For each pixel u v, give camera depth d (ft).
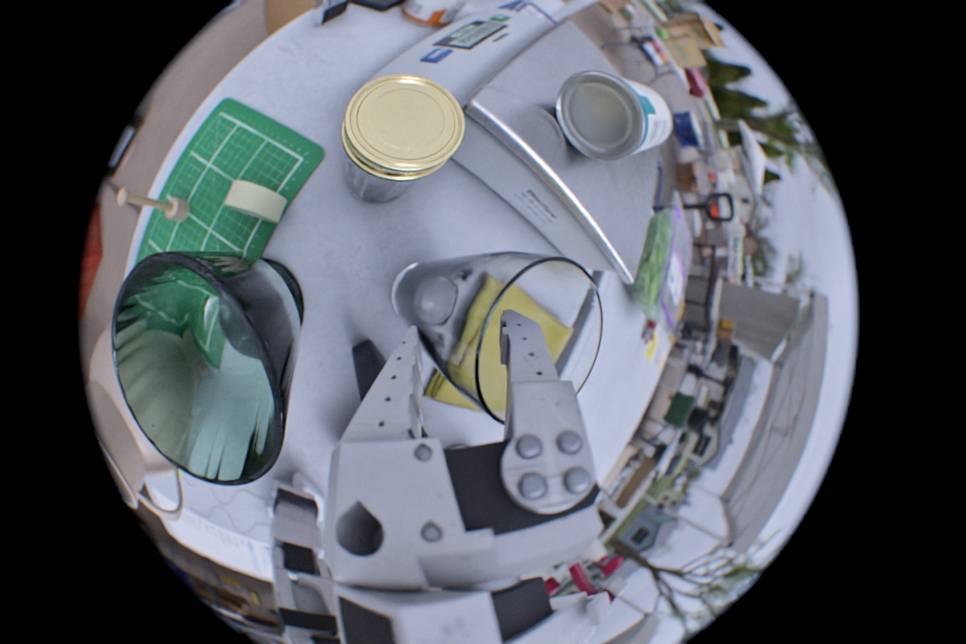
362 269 0.718
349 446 0.178
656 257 1.274
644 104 0.322
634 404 1.992
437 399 0.893
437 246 0.816
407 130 0.365
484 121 0.452
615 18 4.409
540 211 0.784
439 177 0.765
